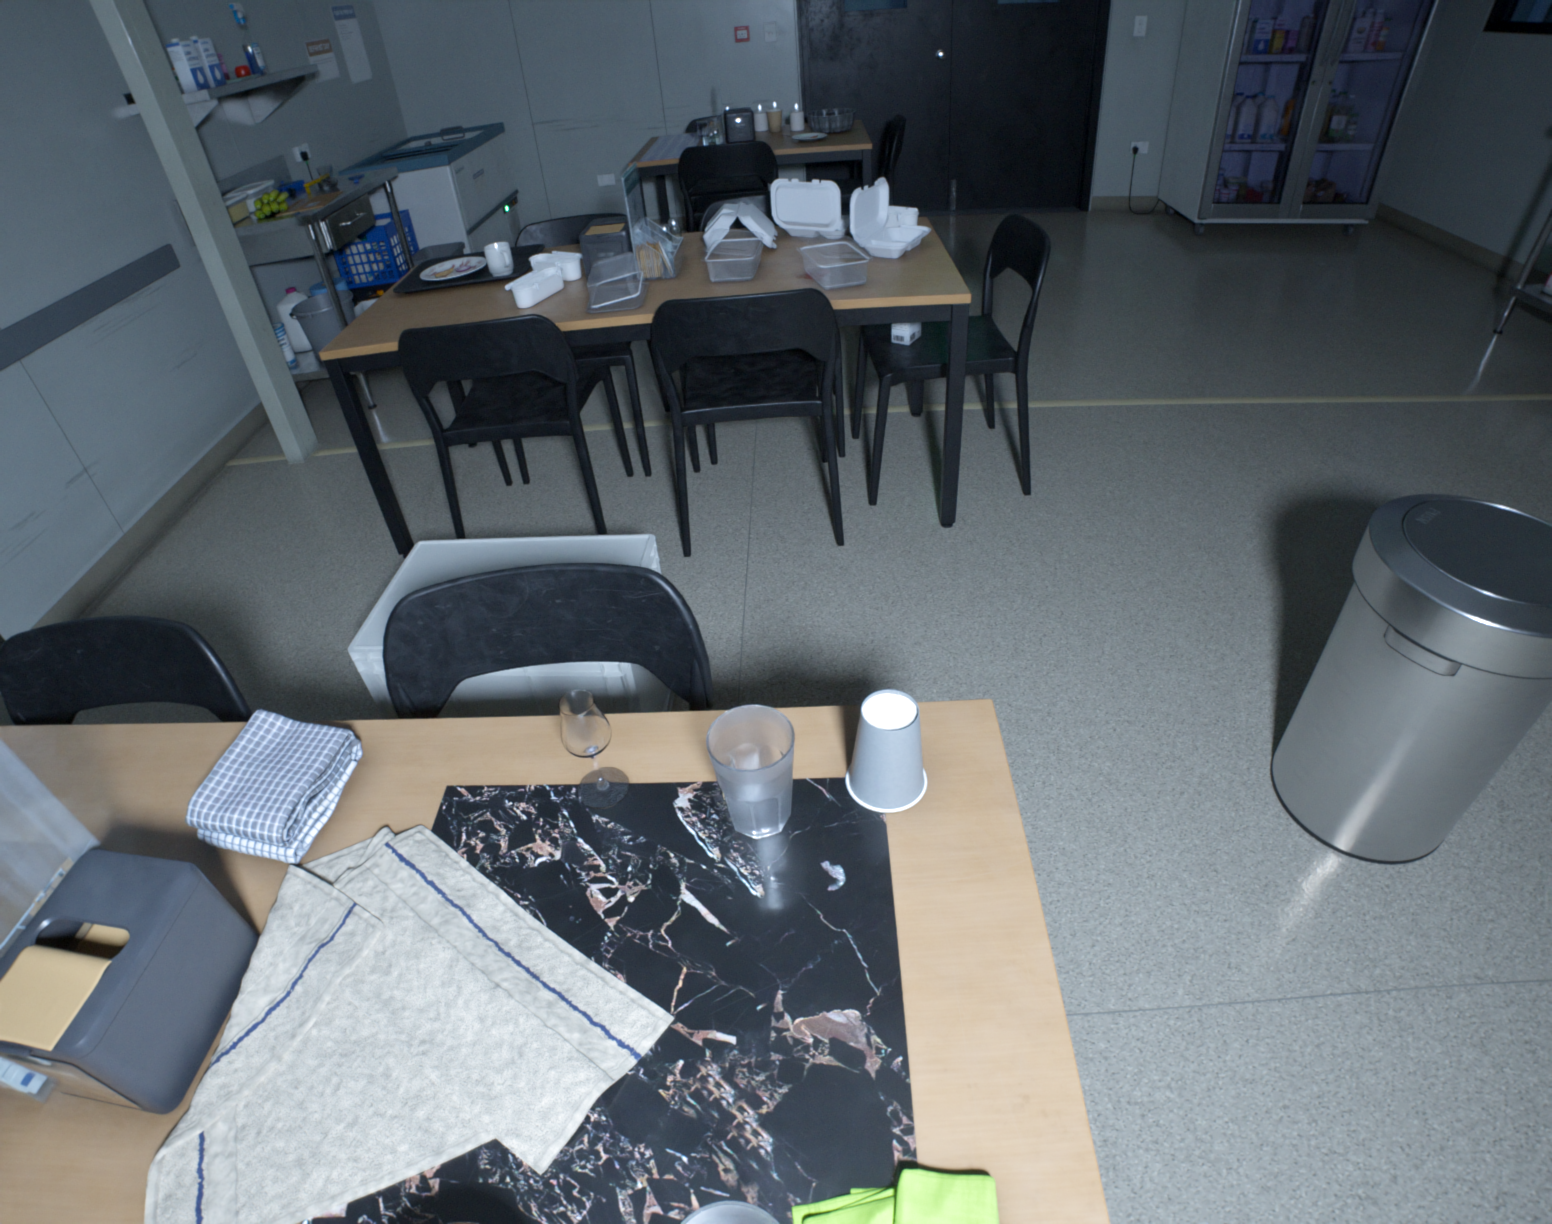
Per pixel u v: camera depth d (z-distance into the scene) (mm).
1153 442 2863
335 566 2708
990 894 806
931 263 2291
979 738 961
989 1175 610
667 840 891
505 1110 669
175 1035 687
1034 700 1982
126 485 2869
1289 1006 1351
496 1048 710
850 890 825
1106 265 4376
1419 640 1247
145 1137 670
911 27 4688
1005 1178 607
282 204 3200
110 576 2784
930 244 2436
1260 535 2400
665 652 1236
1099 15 4519
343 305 3524
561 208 5434
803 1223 589
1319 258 4357
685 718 1028
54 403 2541
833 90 4954
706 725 1016
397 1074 705
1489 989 1320
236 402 3516
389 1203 623
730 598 2384
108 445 2780
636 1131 661
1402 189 4699
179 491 3153
